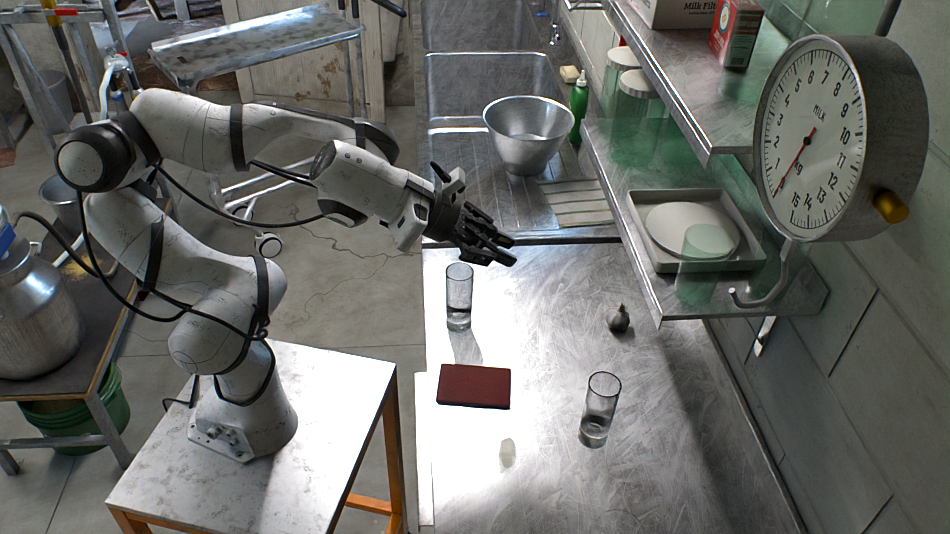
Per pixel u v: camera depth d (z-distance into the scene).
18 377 1.969
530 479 1.265
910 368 0.888
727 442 1.339
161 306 2.838
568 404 1.398
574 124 2.129
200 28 5.020
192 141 1.063
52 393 1.967
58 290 1.957
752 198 1.282
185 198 3.415
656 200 1.287
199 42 2.662
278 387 1.336
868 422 0.976
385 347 2.706
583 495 1.243
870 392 0.970
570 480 1.266
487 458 1.296
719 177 1.360
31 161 3.628
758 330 1.291
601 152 1.417
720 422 1.375
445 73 2.720
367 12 3.580
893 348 0.919
